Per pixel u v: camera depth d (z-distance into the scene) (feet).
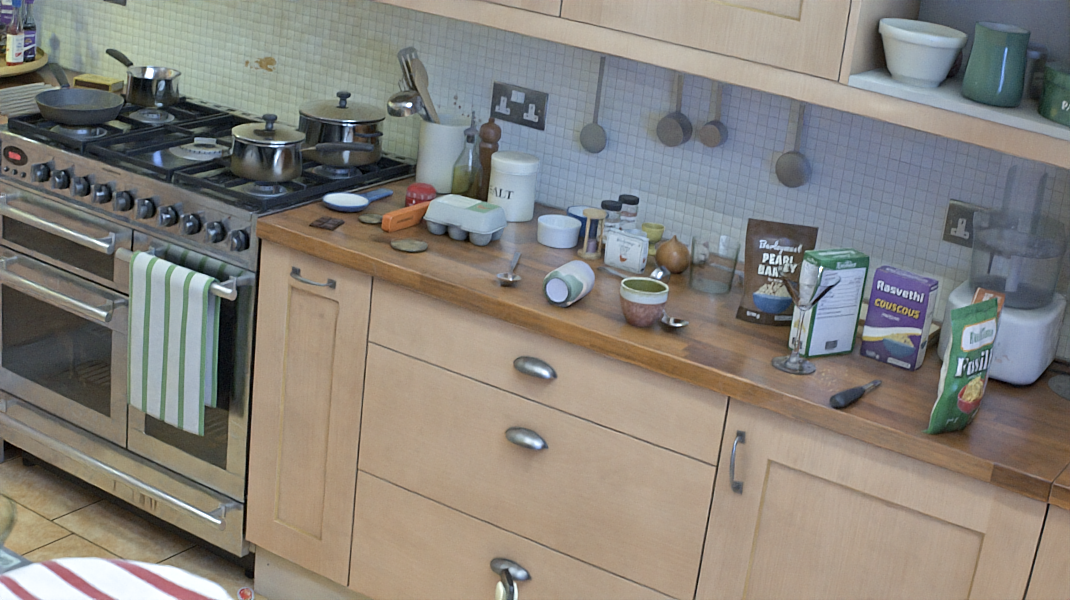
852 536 9.332
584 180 12.093
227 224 11.507
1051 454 8.850
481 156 12.110
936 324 10.739
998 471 8.660
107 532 12.941
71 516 13.110
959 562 8.990
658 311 9.979
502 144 12.420
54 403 12.985
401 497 11.133
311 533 11.724
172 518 12.489
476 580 10.934
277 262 11.276
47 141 12.442
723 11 9.968
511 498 10.611
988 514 8.806
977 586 8.934
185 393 11.718
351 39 12.990
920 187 10.667
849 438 9.181
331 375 11.266
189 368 11.637
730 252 11.561
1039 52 9.621
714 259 11.519
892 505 9.148
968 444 8.862
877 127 10.739
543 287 10.225
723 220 11.535
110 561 5.791
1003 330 9.682
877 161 10.796
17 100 13.487
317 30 13.160
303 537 11.746
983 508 8.815
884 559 9.249
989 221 10.422
